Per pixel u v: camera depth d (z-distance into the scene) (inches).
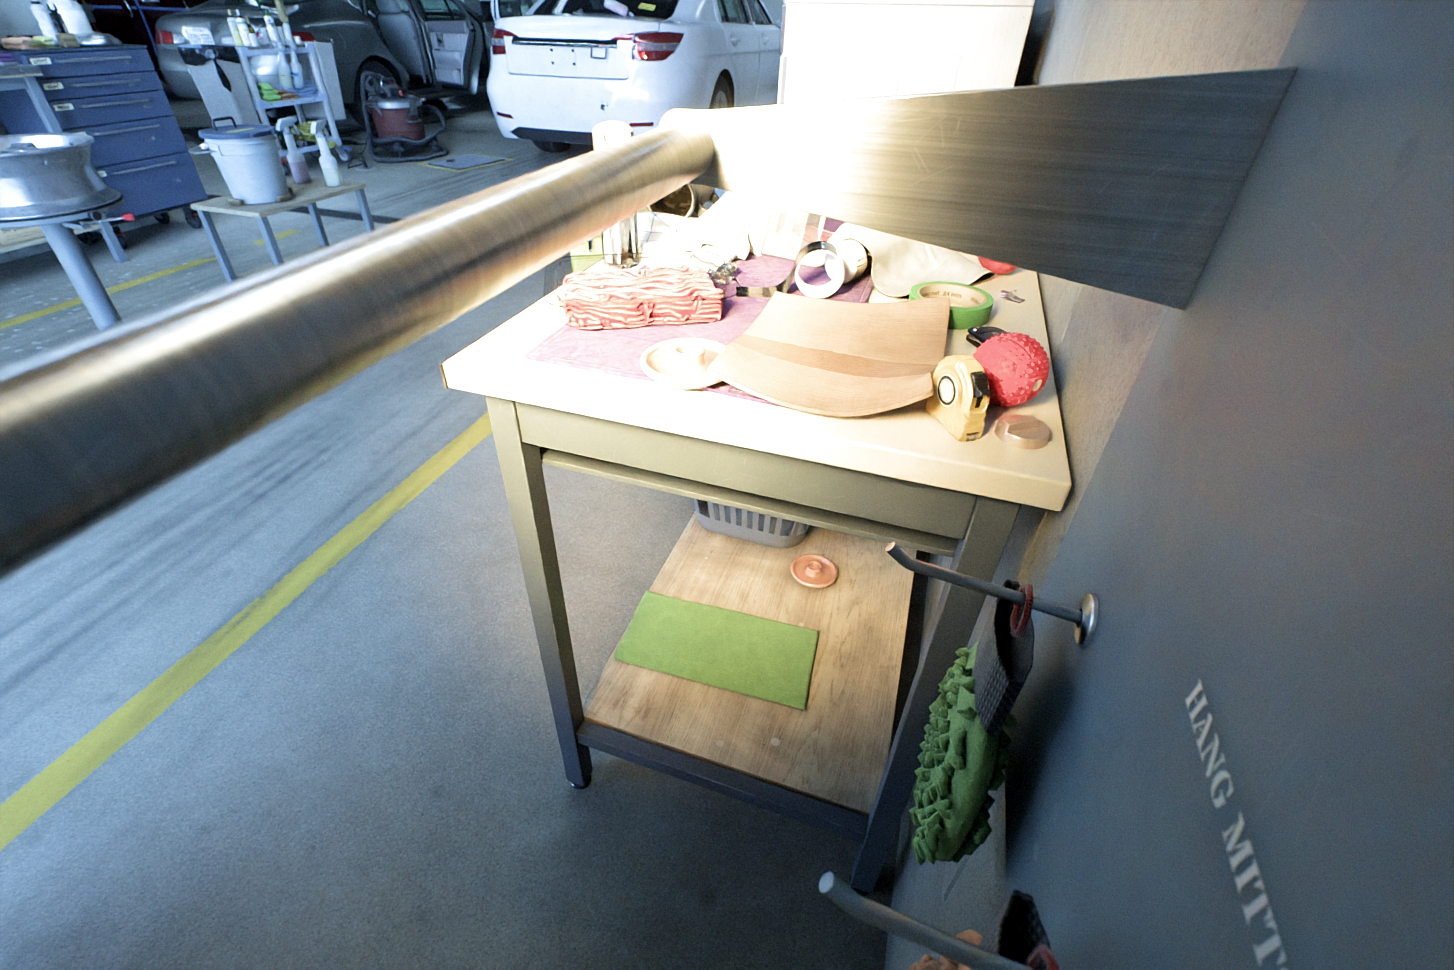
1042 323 31.25
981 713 16.36
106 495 4.80
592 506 73.88
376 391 94.88
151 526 70.28
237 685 54.20
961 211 14.09
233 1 267.13
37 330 110.72
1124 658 12.86
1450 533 6.19
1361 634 7.00
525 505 31.67
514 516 32.42
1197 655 10.20
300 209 175.96
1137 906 10.33
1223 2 17.66
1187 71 19.42
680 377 24.40
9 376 4.52
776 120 14.32
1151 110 12.10
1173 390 13.36
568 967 38.66
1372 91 8.92
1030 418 22.62
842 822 38.65
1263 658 8.56
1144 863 10.40
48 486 4.43
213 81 188.73
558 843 44.33
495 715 52.20
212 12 233.48
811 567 55.25
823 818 38.83
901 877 39.75
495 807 46.26
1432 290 7.08
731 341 28.75
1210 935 8.39
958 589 25.61
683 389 25.54
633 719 43.91
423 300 7.36
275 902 41.26
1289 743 7.73
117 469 4.80
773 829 45.24
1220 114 11.81
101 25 304.73
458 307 8.06
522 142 261.10
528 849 44.00
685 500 74.96
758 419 23.77
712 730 43.31
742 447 25.51
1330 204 9.31
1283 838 7.49
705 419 24.20
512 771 48.43
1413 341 7.19
